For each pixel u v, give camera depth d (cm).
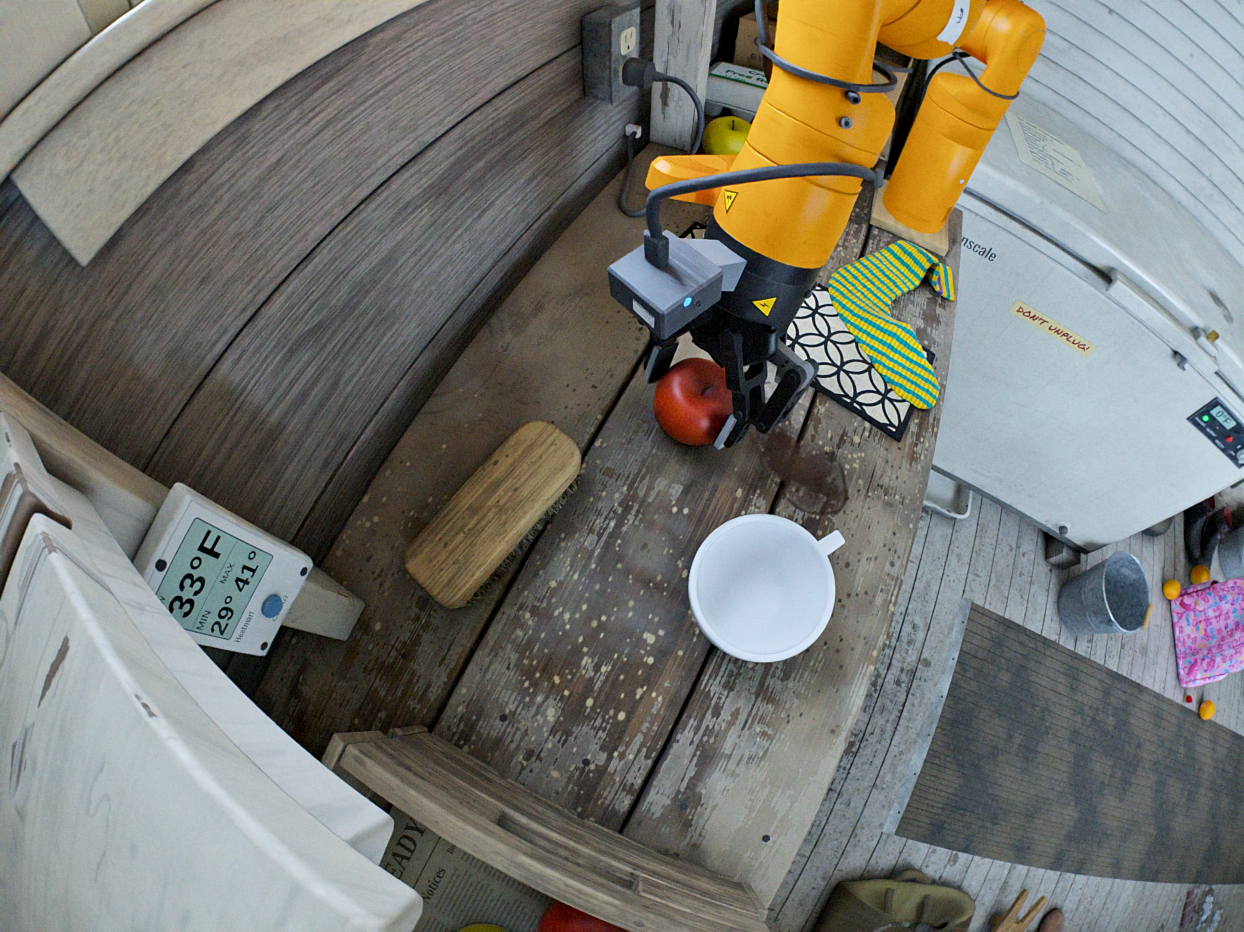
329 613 33.1
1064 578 129.2
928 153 46.4
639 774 34.0
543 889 20.0
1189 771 97.6
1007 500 123.4
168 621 10.5
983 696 115.7
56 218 10.2
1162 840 88.5
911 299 52.8
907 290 52.8
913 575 129.6
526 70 37.7
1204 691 109.6
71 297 13.5
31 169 7.7
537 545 40.6
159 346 20.3
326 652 36.2
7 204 7.9
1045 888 90.1
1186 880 78.0
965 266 76.5
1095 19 53.8
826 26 16.1
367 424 43.6
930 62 77.0
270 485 33.9
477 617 38.2
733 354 32.9
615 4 42.1
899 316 51.5
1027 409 94.6
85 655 5.5
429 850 29.9
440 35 27.0
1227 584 96.7
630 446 44.2
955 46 16.6
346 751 22.1
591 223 55.3
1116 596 115.8
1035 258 66.5
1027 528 135.6
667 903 22.0
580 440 44.3
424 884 28.7
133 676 5.8
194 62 12.6
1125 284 55.4
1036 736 110.0
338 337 35.0
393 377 43.9
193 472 26.0
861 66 16.8
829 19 15.7
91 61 7.1
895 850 100.3
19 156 6.4
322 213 27.7
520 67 36.8
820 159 21.4
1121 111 68.7
